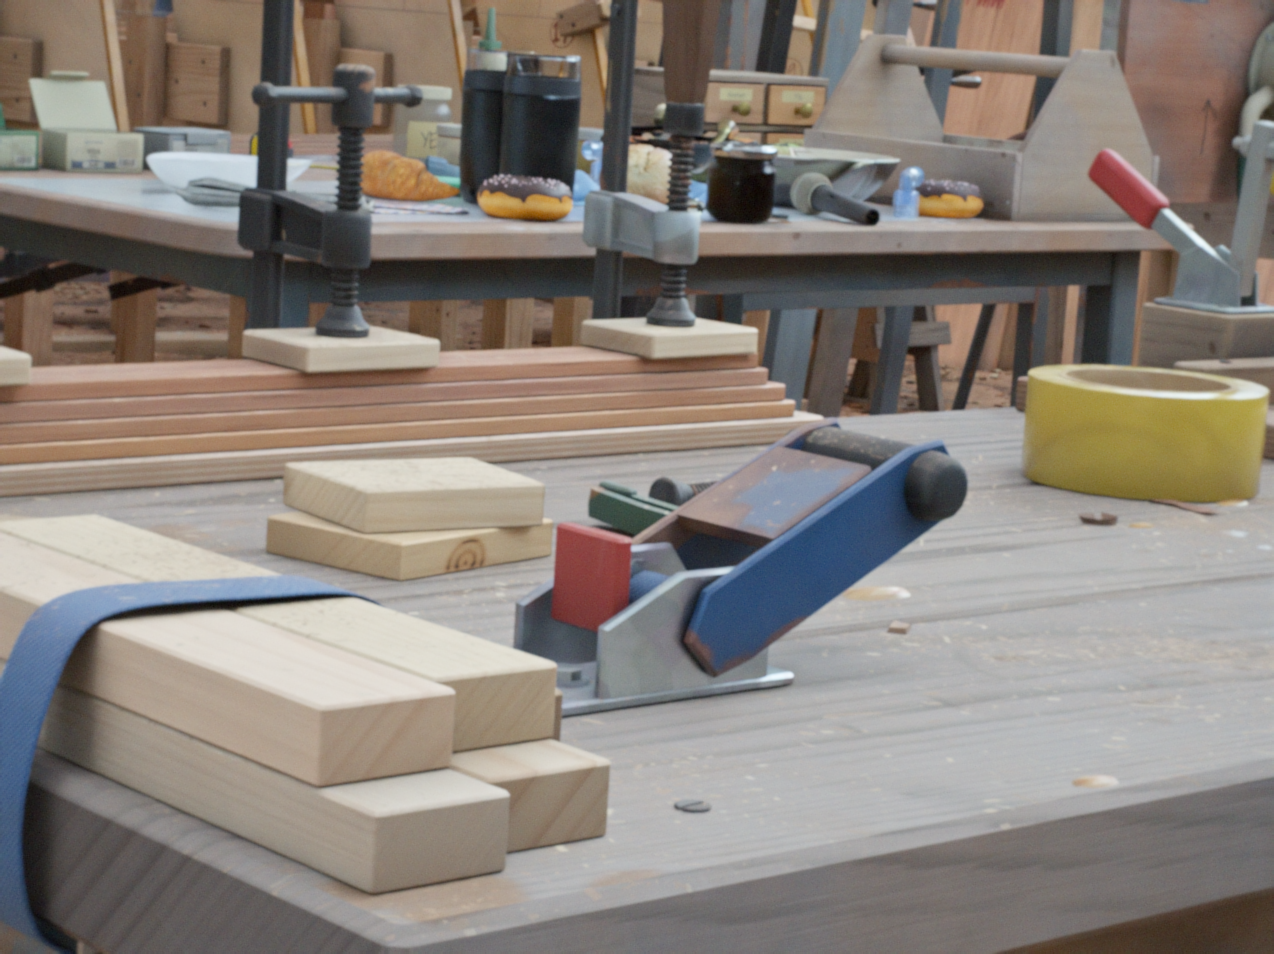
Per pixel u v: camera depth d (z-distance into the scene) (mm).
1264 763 882
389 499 1075
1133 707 940
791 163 3672
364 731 717
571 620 910
